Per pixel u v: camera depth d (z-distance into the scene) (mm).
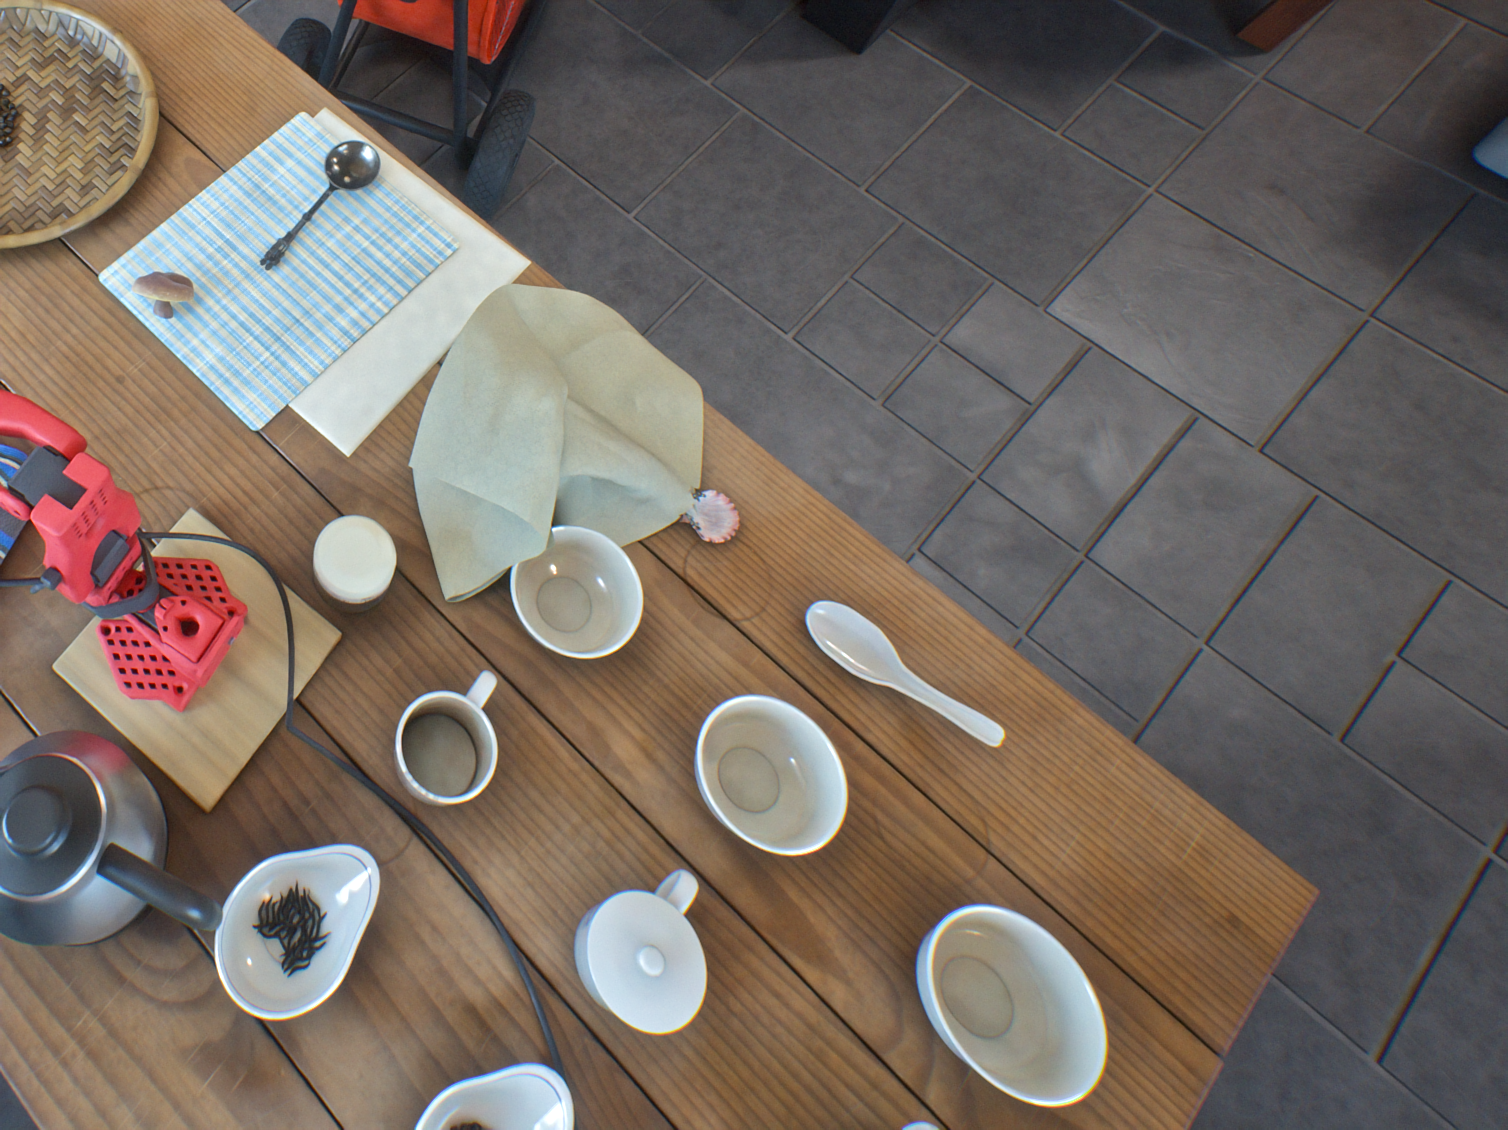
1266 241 2019
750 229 2017
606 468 958
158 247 1117
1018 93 2145
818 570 996
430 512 990
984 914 851
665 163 2074
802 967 875
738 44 2189
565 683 952
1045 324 1947
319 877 877
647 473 981
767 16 2218
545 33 2197
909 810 920
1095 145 2098
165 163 1162
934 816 919
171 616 883
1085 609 1751
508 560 942
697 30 2203
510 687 949
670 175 2067
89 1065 841
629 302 1952
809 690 955
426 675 952
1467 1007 1568
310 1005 826
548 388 964
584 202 2036
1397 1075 1535
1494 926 1605
